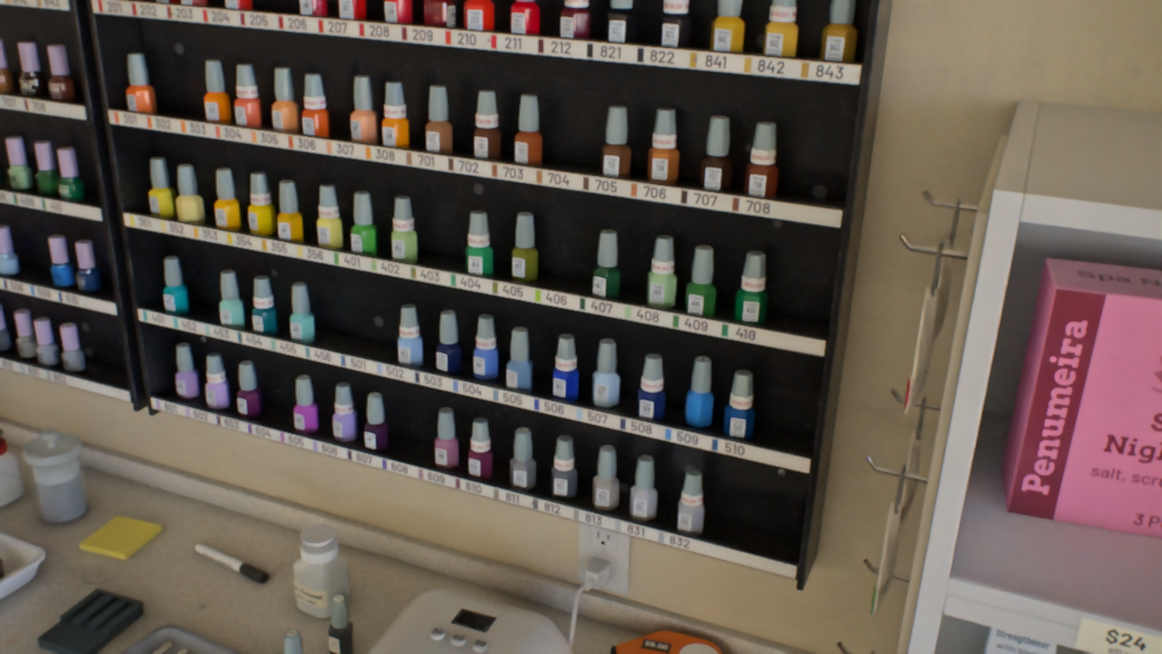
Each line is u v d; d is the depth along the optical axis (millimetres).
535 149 1111
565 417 1179
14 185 1449
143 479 1609
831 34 951
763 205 1000
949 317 1042
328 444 1342
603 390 1181
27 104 1345
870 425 1116
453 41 1071
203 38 1283
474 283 1165
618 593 1334
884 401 1100
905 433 1104
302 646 1201
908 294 1051
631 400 1209
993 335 683
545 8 1093
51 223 1506
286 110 1221
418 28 1082
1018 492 860
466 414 1324
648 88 1078
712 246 1111
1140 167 716
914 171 1007
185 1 1204
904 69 978
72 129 1424
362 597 1374
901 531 1145
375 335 1338
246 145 1314
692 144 1080
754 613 1261
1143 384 799
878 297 1064
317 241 1293
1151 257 934
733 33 980
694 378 1137
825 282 1075
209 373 1425
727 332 1062
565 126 1130
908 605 794
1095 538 838
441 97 1134
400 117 1158
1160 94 902
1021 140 786
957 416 711
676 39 1006
